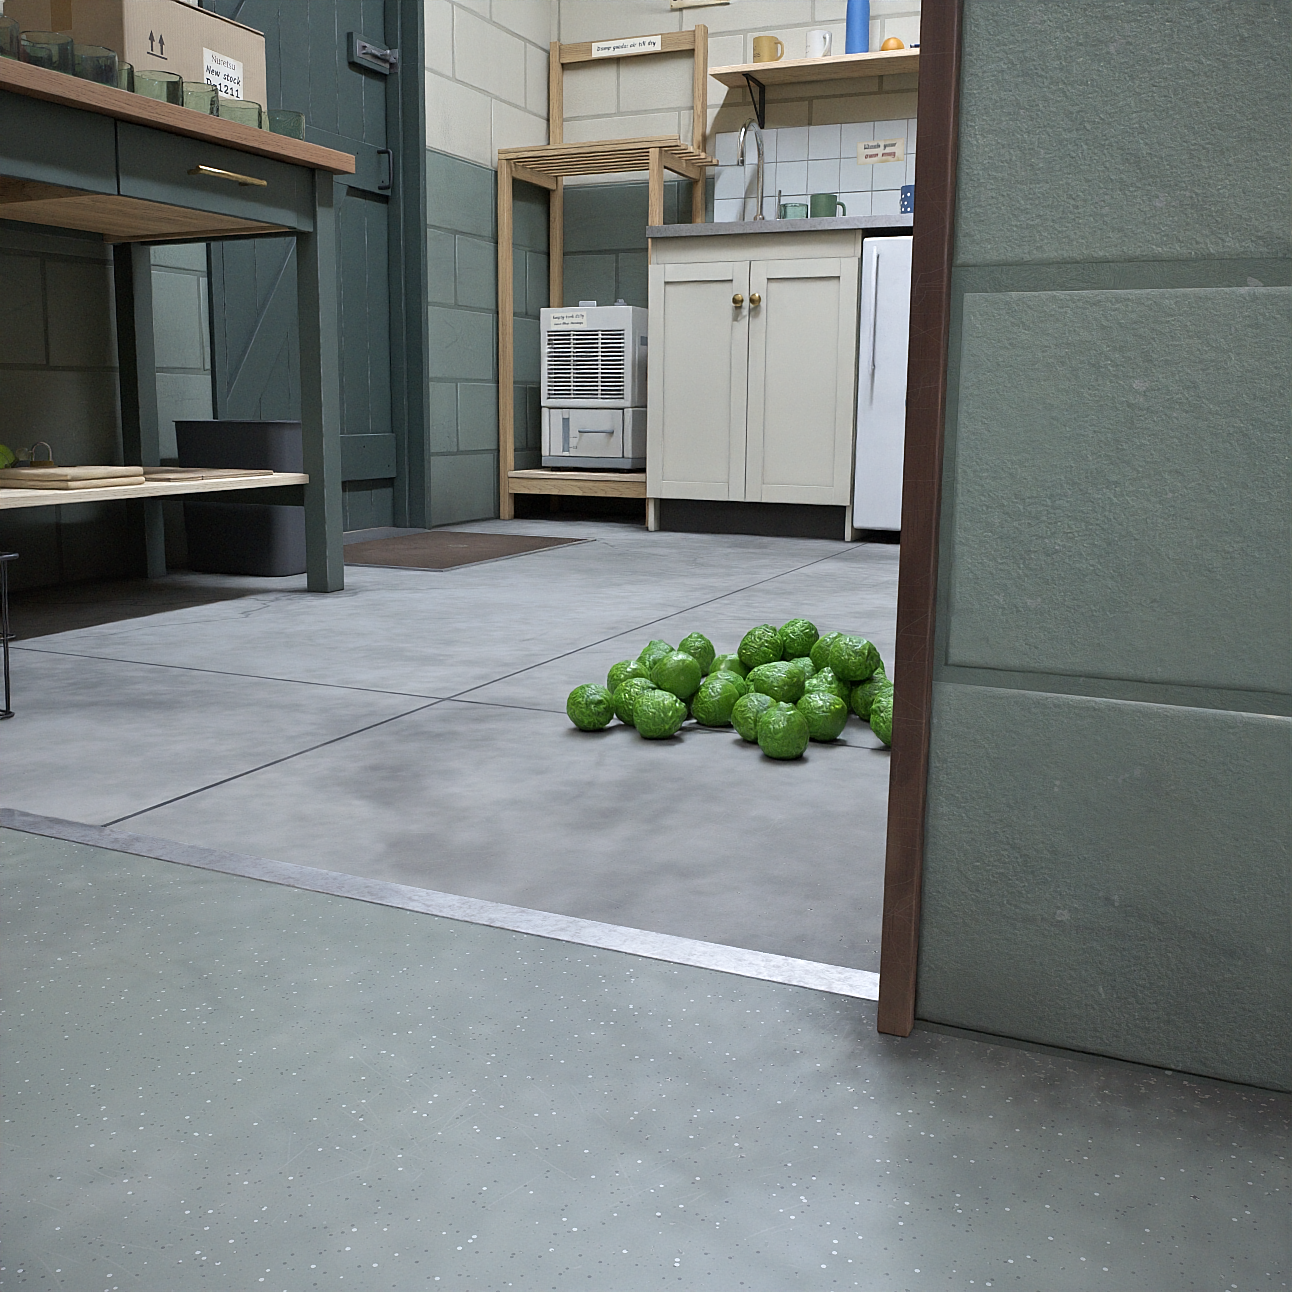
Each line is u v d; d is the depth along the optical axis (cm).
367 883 102.5
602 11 429.1
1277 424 65.8
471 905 98.2
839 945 91.9
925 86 69.0
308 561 260.9
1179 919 71.7
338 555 262.1
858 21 380.8
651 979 86.2
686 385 381.7
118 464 280.4
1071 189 68.1
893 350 352.9
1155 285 67.2
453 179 391.2
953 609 74.2
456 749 143.3
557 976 86.5
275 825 116.8
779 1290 55.5
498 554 325.6
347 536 366.4
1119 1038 74.1
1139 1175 64.0
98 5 214.6
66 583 270.3
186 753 140.4
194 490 228.8
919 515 72.8
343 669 185.7
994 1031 77.1
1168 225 66.4
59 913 95.8
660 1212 61.0
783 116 410.3
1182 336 67.0
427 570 295.3
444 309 393.0
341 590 264.1
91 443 273.1
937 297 70.5
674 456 386.8
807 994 84.1
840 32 398.8
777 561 320.3
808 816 120.9
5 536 255.0
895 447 357.0
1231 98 64.3
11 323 252.0
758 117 409.2
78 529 271.8
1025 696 73.3
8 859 107.0
